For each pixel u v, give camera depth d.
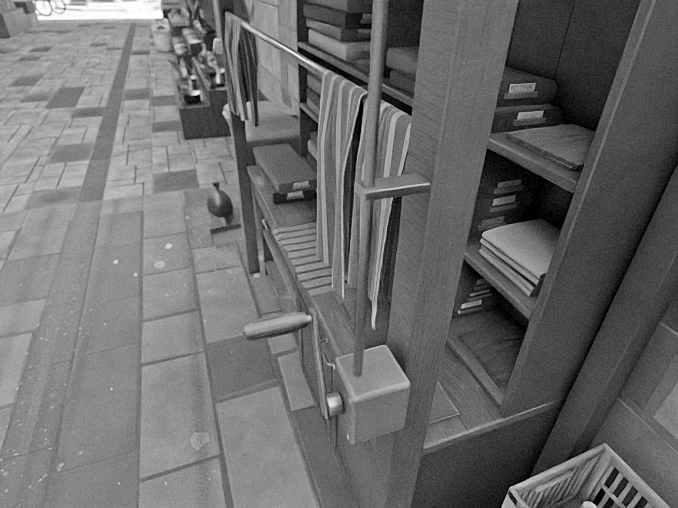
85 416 1.916
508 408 1.056
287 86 3.530
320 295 1.474
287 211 1.979
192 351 2.253
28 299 2.572
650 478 1.016
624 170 0.745
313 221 1.903
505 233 1.056
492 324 1.299
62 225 3.305
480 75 0.459
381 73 0.413
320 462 1.760
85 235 3.193
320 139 0.897
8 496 1.622
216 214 3.439
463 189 0.533
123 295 2.621
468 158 0.511
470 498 1.301
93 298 2.592
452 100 0.463
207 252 3.037
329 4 1.736
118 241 3.130
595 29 0.937
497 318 1.350
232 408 1.966
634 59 0.625
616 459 1.031
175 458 1.760
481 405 1.112
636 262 0.873
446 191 0.525
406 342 0.663
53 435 1.834
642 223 0.847
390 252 0.783
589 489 1.127
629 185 0.772
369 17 1.634
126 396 2.010
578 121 1.016
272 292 2.675
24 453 1.767
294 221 1.902
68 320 2.428
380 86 0.420
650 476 1.015
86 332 2.352
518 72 1.063
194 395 2.021
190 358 2.212
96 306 2.533
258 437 1.847
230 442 1.825
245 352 2.254
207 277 2.790
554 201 1.125
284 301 2.433
